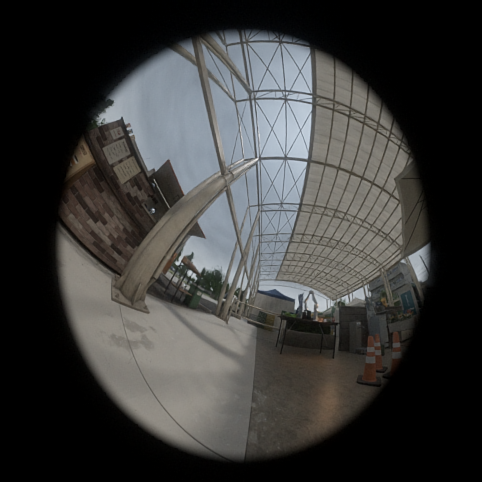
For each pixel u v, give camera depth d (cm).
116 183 38.0
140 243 83.6
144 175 68.4
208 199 141.7
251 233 502.1
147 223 90.1
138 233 79.1
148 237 85.0
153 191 88.3
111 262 45.0
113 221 44.7
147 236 84.7
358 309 135.6
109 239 42.2
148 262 65.4
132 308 40.9
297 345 167.8
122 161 35.4
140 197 72.4
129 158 41.7
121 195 47.9
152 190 86.2
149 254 67.1
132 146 37.8
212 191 145.2
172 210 118.2
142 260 60.8
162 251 80.7
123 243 60.0
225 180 174.4
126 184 50.0
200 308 273.0
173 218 93.0
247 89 138.3
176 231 95.7
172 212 117.8
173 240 95.1
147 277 64.3
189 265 187.7
